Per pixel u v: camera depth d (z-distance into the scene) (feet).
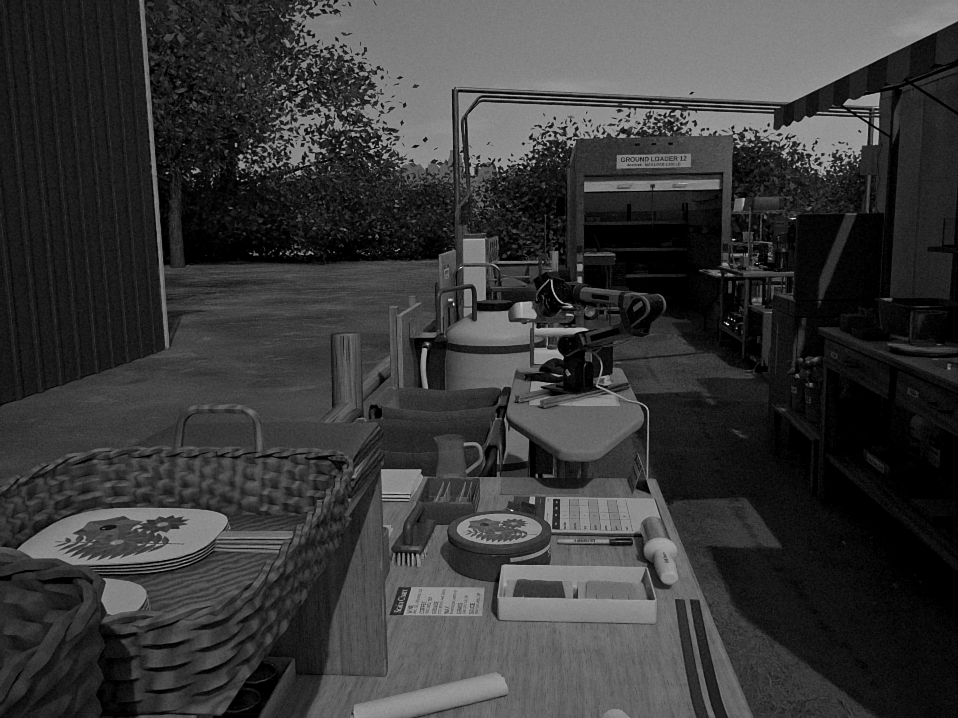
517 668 3.907
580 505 6.066
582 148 34.023
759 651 8.898
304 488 2.882
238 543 2.579
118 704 1.747
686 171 33.842
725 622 9.546
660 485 14.470
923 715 7.718
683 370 25.297
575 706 3.595
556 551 5.277
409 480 6.513
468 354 12.299
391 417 8.817
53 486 2.766
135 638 1.686
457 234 16.572
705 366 25.741
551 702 3.627
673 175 34.141
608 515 5.852
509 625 4.322
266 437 3.381
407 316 10.481
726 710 3.549
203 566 2.466
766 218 75.596
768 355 24.155
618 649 4.065
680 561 5.094
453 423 8.282
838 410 13.682
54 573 1.464
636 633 4.219
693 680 3.780
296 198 95.619
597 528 5.610
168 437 3.410
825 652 8.857
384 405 9.075
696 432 17.899
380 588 3.783
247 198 104.930
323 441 3.310
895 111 14.998
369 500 3.721
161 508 2.844
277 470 2.900
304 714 3.567
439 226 97.480
